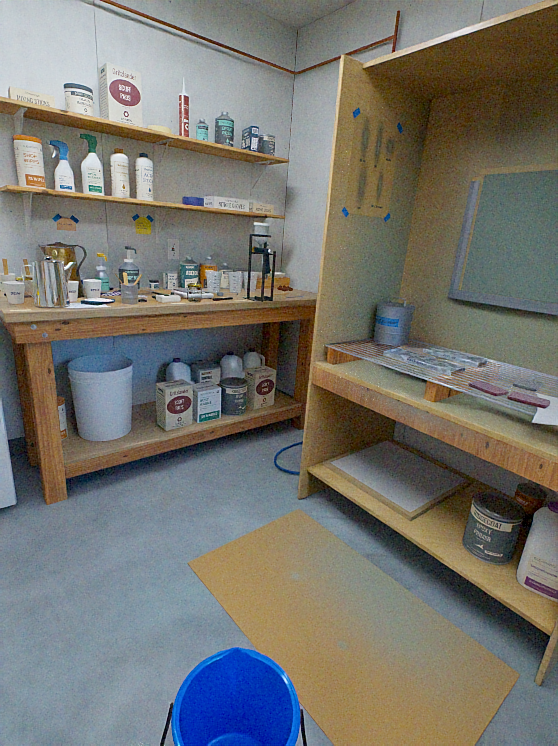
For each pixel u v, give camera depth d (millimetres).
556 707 1201
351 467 2013
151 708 1127
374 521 1947
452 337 1899
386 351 1702
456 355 1714
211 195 2540
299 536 1808
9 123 1863
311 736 1089
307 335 2615
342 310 1857
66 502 1929
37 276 1619
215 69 2340
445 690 1221
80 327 1728
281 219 2905
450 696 1206
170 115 2265
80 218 2143
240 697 1045
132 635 1324
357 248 1801
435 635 1391
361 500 1795
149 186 2142
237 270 2648
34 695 1138
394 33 2038
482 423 1308
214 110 2403
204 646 1304
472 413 1381
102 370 2245
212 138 2442
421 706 1174
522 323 1660
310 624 1399
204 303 2027
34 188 1786
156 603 1442
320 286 1735
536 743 1109
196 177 2451
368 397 1617
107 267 2292
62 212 2086
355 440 2214
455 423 1345
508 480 1953
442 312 1920
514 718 1165
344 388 1711
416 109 1776
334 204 1650
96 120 1853
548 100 1488
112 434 2101
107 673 1207
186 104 2155
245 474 2255
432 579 1631
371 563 1684
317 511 1990
